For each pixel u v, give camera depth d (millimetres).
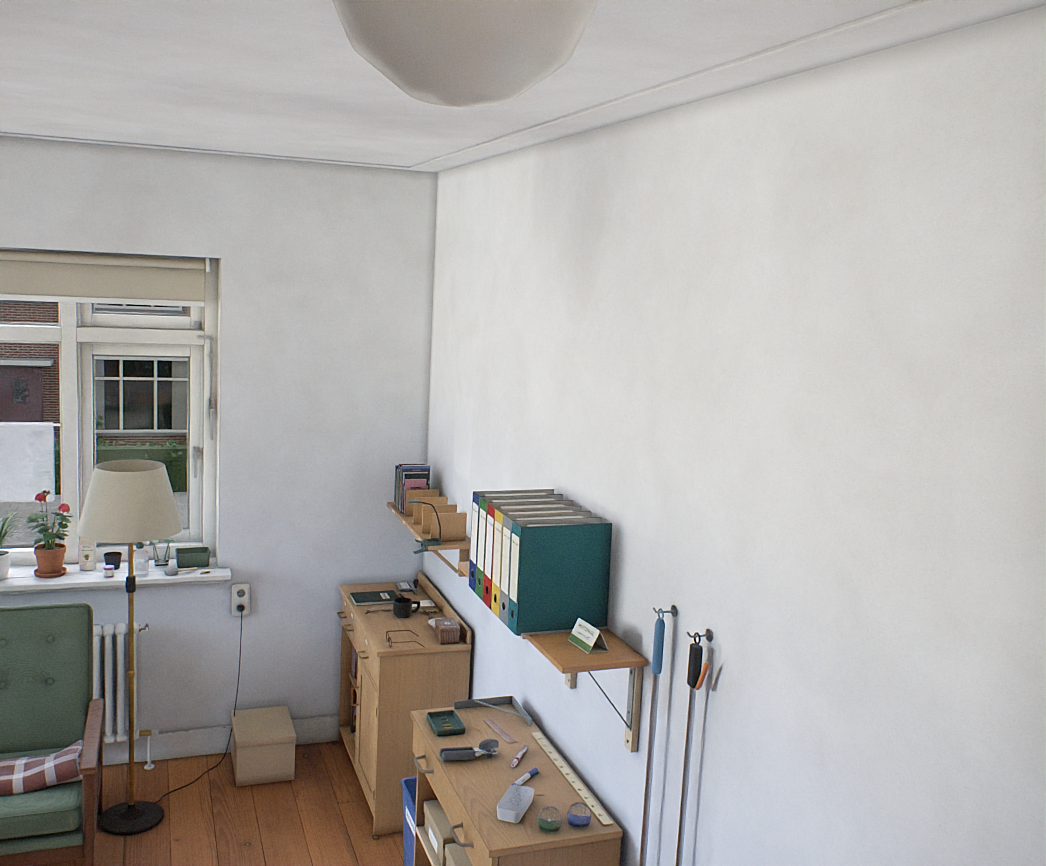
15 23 2069
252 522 4826
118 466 4206
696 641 2496
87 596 4626
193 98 2945
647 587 2815
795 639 2168
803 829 2142
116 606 4675
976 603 1693
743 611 2359
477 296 4282
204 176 4528
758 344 2300
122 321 4727
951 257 1745
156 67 2481
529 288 3693
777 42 1892
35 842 3559
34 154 4291
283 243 4684
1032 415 1585
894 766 1880
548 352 3516
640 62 2131
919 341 1818
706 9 1687
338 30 1981
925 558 1804
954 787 1739
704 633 2525
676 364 2659
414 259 4899
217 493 4842
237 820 4346
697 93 2451
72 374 4637
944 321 1761
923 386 1809
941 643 1768
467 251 4417
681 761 2635
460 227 4517
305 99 2856
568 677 3291
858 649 1975
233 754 4778
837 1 1600
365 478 4979
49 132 4020
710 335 2498
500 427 4000
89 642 4167
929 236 1795
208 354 4823
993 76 1658
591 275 3173
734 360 2395
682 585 2630
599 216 3116
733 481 2399
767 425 2267
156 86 2766
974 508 1697
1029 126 1590
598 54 2075
